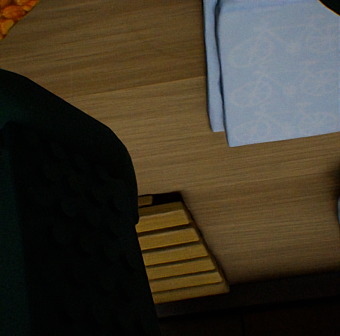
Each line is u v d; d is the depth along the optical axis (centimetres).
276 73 27.6
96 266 6.8
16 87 7.0
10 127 6.8
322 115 30.3
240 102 28.9
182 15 26.1
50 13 25.5
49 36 26.6
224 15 23.8
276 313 54.3
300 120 30.6
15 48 27.1
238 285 55.6
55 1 24.9
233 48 25.5
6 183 6.4
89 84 29.6
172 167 36.9
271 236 46.9
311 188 40.6
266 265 52.1
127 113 31.9
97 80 29.4
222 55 26.0
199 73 29.5
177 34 27.1
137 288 7.2
